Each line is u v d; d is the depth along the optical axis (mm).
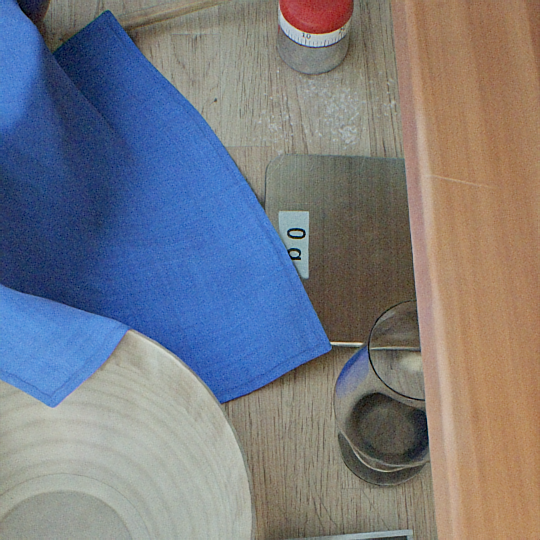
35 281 727
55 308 648
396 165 827
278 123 856
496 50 324
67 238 763
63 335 646
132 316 783
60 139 741
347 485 761
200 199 828
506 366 290
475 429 284
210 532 694
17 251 707
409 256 802
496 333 293
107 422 723
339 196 816
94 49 862
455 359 290
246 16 888
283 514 752
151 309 785
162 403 695
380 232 808
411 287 794
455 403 286
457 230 303
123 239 803
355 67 876
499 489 279
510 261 301
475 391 287
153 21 867
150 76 863
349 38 886
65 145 747
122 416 719
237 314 788
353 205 814
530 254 302
